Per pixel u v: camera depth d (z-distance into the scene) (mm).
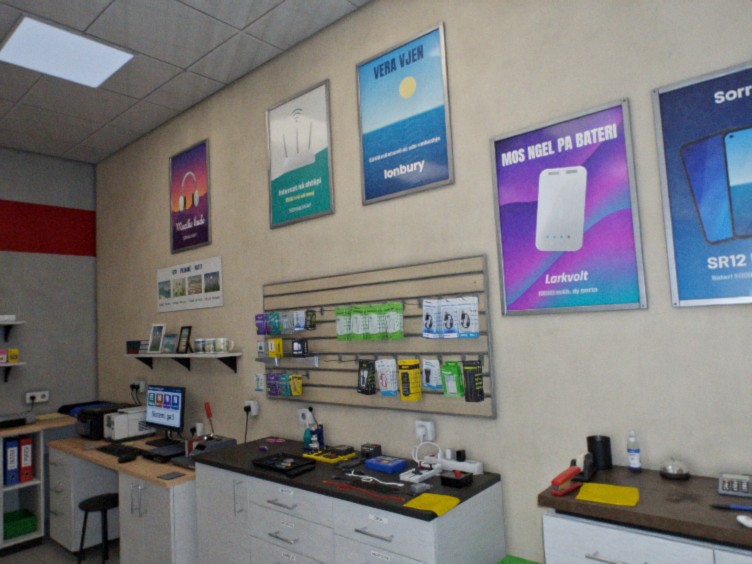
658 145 1738
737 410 1587
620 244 1817
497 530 2042
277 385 2869
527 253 2042
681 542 1319
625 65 1825
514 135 2083
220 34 2864
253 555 2347
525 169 2056
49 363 4450
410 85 2443
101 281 4730
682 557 1313
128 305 4352
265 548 2291
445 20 2330
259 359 2923
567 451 1926
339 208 2741
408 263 2433
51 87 3360
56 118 3837
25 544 3751
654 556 1355
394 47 2503
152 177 4128
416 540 1759
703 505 1387
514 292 2074
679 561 1317
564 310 1933
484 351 2140
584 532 1474
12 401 4218
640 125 1789
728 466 1598
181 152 3811
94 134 4177
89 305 4742
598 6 1890
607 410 1837
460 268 2225
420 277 2361
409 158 2437
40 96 3476
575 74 1941
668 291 1720
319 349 2786
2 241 4263
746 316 1578
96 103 3628
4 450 3761
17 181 4384
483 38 2201
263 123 3192
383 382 2368
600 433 1851
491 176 2161
